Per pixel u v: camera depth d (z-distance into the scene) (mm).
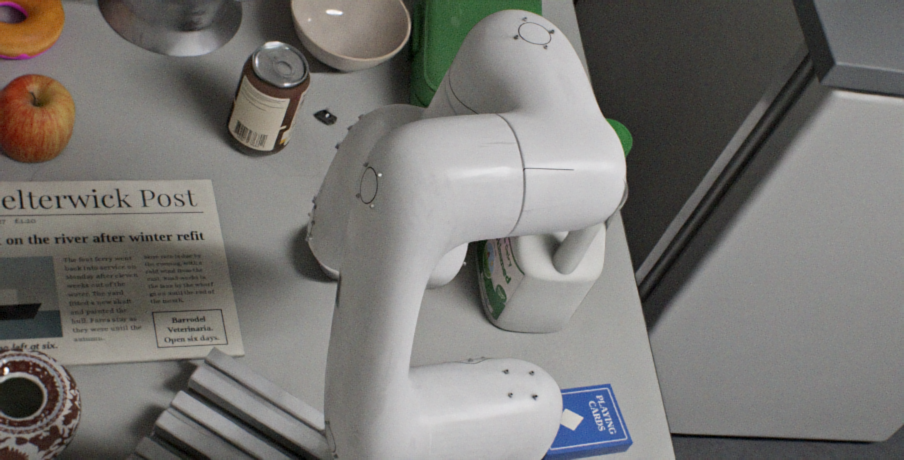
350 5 1682
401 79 1679
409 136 947
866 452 2548
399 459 1041
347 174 1125
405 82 1678
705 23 1987
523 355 1515
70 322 1374
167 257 1446
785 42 1794
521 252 1450
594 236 1411
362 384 1004
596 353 1544
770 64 1823
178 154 1526
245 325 1435
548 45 1020
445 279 1206
